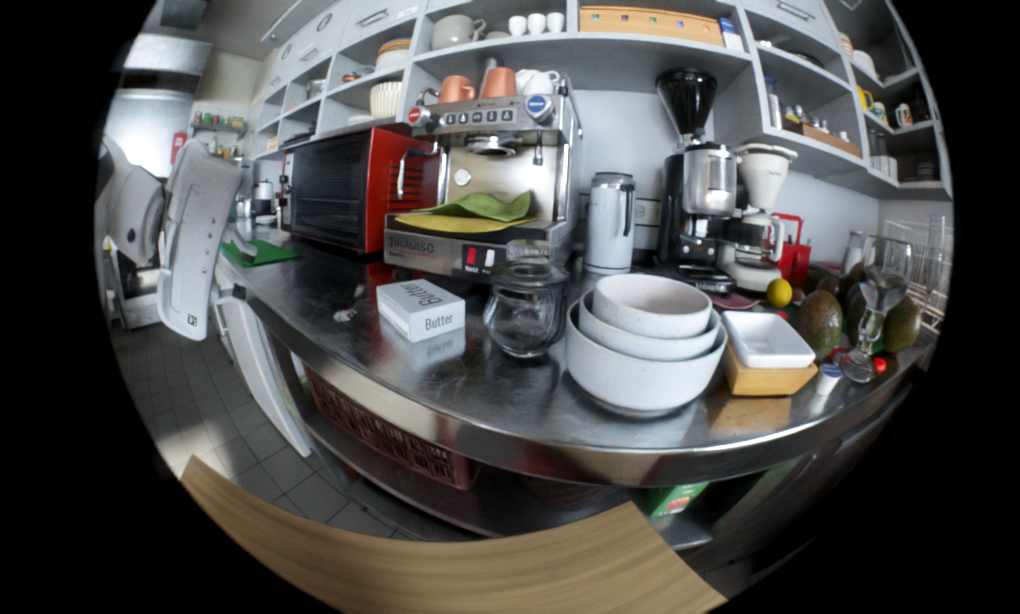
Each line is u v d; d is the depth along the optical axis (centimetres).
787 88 45.5
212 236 13.0
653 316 16.7
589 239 62.6
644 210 75.1
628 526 9.3
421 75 66.2
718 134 63.7
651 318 16.8
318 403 38.5
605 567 5.7
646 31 45.3
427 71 67.8
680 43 42.6
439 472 31.3
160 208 7.3
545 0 54.5
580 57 57.5
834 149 31.7
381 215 60.5
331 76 73.3
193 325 10.4
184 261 10.1
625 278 26.5
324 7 74.1
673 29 43.3
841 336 16.8
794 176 58.4
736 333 18.8
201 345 70.0
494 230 37.5
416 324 25.6
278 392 50.1
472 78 74.1
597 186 60.7
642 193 75.6
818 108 44.5
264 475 29.8
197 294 11.3
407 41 67.1
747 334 22.0
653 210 73.0
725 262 55.7
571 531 9.7
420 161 73.3
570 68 64.2
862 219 45.0
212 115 119.9
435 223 37.9
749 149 42.7
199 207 11.3
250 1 68.7
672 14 42.6
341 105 81.8
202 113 100.8
